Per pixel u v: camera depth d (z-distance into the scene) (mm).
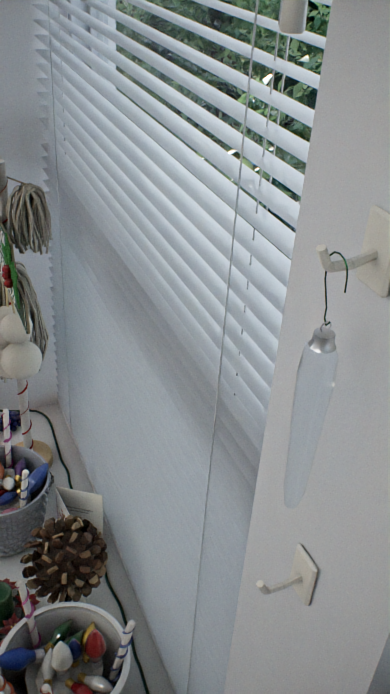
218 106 504
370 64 280
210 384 641
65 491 1094
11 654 831
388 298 295
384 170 283
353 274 316
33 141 1148
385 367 306
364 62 283
